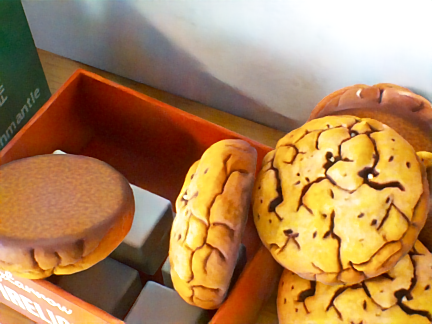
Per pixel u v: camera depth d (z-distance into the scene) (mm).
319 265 296
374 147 305
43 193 326
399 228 291
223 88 424
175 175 407
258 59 394
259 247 323
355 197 293
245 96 420
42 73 431
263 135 423
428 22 328
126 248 349
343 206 293
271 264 343
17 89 412
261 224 311
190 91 439
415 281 313
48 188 330
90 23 435
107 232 312
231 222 292
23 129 368
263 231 310
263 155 357
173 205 395
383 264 296
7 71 399
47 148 390
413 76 355
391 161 299
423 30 333
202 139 375
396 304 308
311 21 358
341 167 299
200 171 306
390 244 292
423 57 344
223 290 302
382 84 353
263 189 312
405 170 297
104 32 435
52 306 331
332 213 296
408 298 310
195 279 299
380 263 293
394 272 311
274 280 359
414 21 331
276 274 358
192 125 370
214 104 438
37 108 437
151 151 409
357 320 305
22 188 329
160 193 400
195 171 317
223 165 302
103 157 416
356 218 291
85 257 309
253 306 343
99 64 460
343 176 297
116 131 413
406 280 310
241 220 293
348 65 368
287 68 389
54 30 456
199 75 425
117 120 404
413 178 297
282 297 321
